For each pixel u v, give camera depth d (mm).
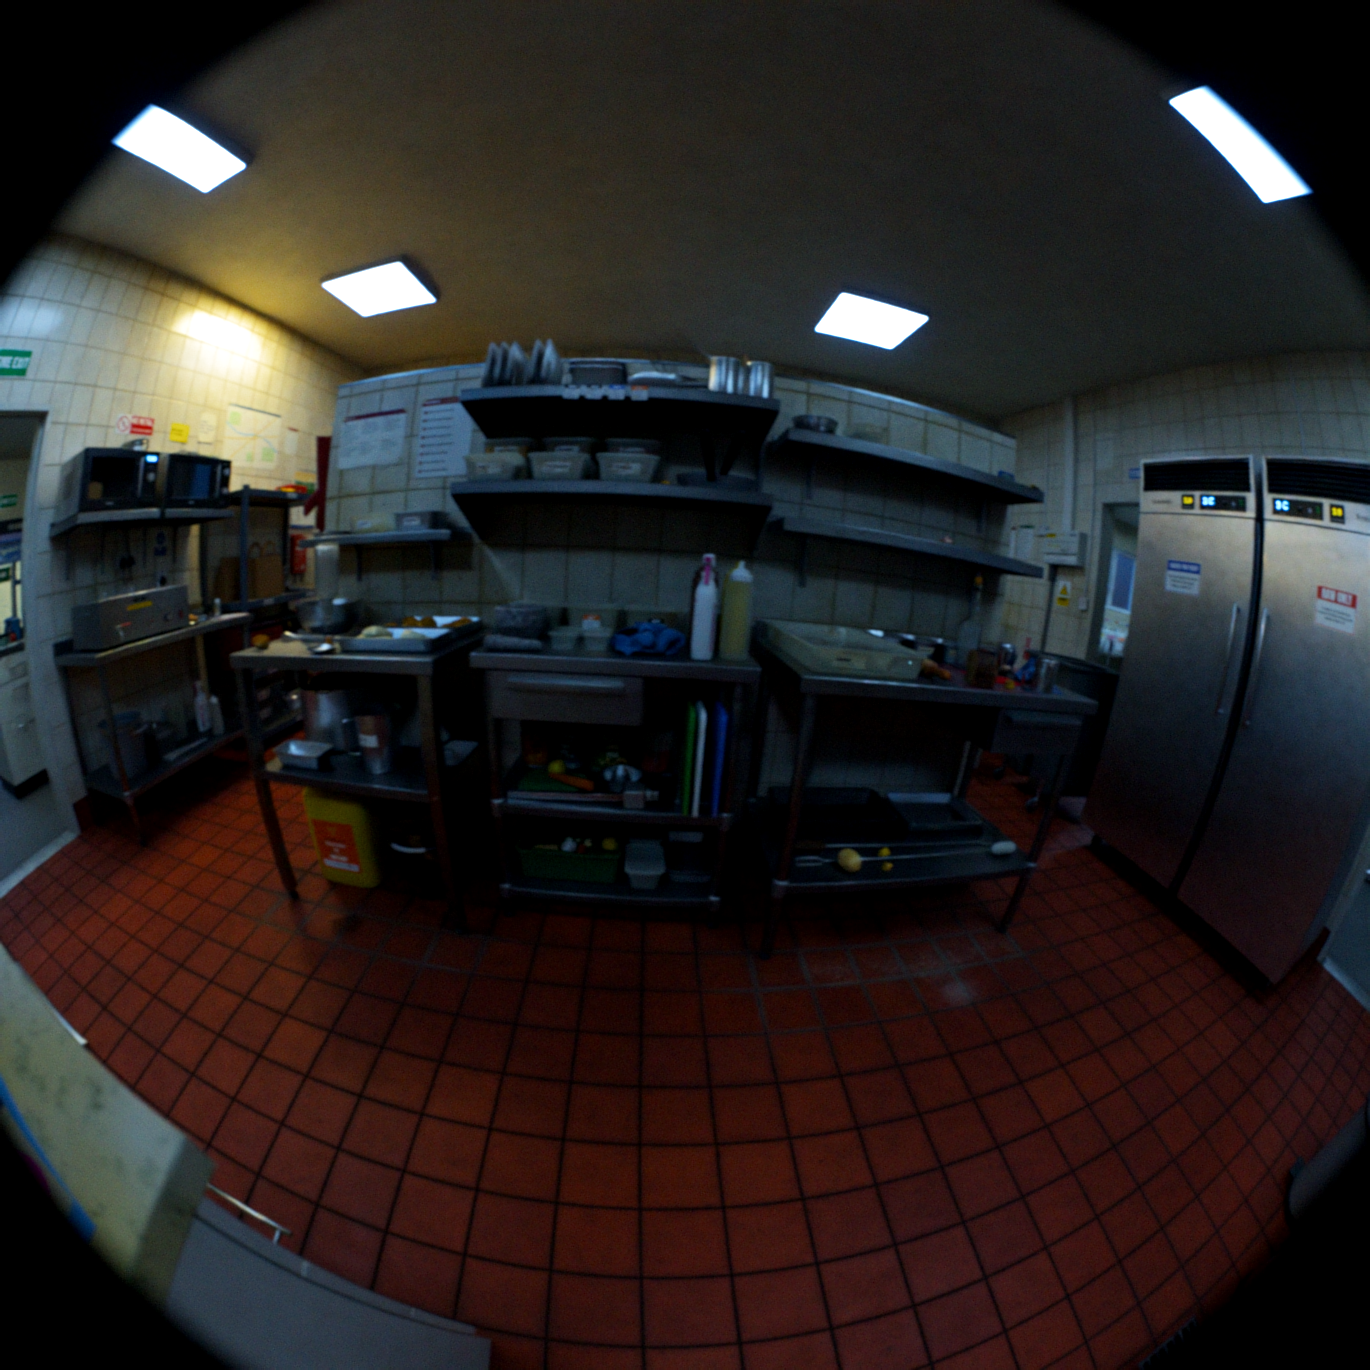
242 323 1591
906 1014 1158
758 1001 1232
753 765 1758
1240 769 1091
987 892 1718
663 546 1607
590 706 1276
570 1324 353
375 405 1373
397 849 1362
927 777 1913
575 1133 792
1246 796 1045
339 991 1012
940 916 1590
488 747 1309
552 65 567
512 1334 304
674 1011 1181
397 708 1341
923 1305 352
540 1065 959
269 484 2454
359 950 1184
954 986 1246
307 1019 883
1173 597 1462
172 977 772
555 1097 877
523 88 665
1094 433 2485
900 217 1371
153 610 1297
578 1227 571
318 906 1309
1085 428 2574
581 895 1453
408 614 1611
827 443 1326
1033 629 3482
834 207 1415
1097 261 1085
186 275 913
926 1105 854
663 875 1591
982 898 1681
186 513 1466
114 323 619
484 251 1820
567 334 3089
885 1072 971
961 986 1244
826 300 2343
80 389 620
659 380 1189
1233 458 974
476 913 1465
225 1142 438
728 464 1247
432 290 2124
